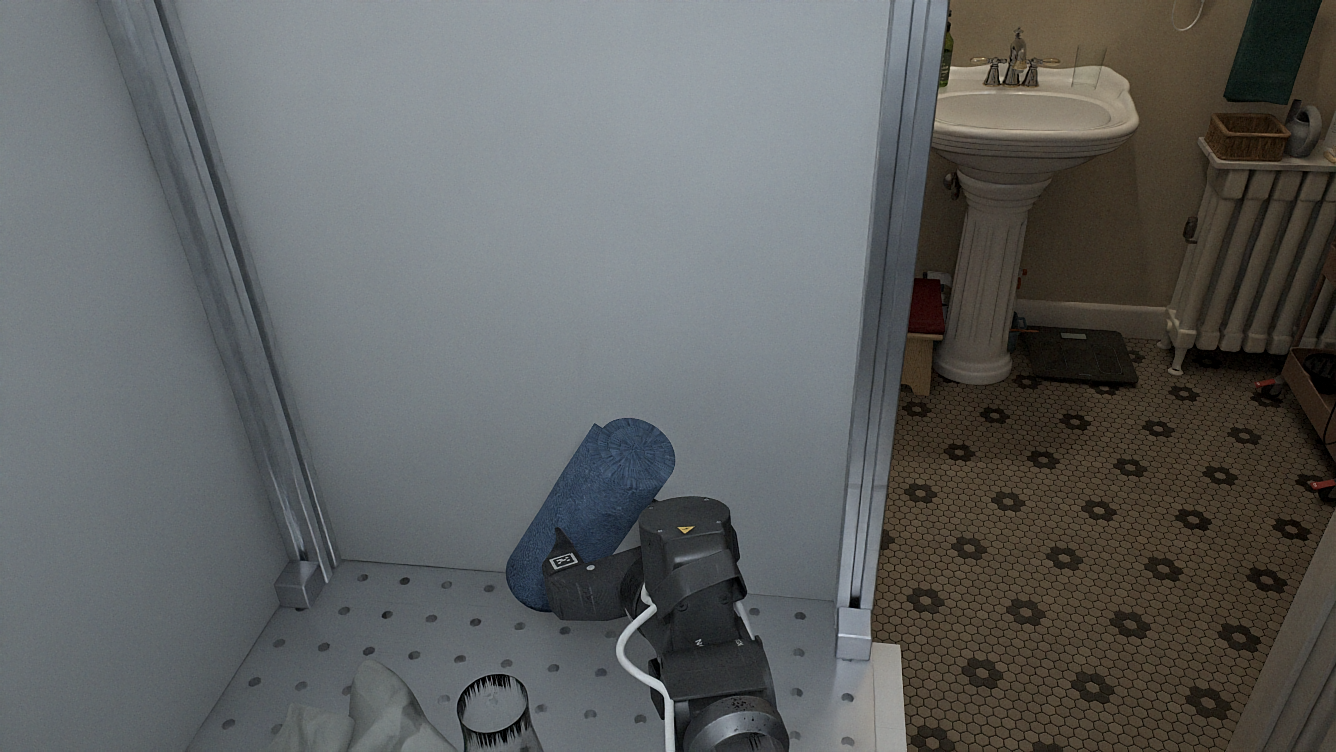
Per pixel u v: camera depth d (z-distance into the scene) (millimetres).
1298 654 1329
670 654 561
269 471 1062
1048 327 3218
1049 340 3153
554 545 768
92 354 812
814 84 791
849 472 954
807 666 1035
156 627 914
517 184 877
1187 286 2945
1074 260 3107
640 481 764
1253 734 1444
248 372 1001
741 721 513
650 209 872
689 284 908
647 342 951
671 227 879
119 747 877
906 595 2297
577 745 963
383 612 1112
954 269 3193
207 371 965
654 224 879
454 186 886
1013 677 2098
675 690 526
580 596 693
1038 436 2785
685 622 585
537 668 1041
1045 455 2714
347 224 924
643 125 830
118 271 836
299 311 988
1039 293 3189
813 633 1072
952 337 2996
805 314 909
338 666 1051
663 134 832
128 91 837
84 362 804
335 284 964
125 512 863
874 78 782
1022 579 2331
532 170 867
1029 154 2484
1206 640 2173
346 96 853
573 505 789
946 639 2186
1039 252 3112
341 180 899
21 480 749
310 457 1092
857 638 1022
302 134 879
